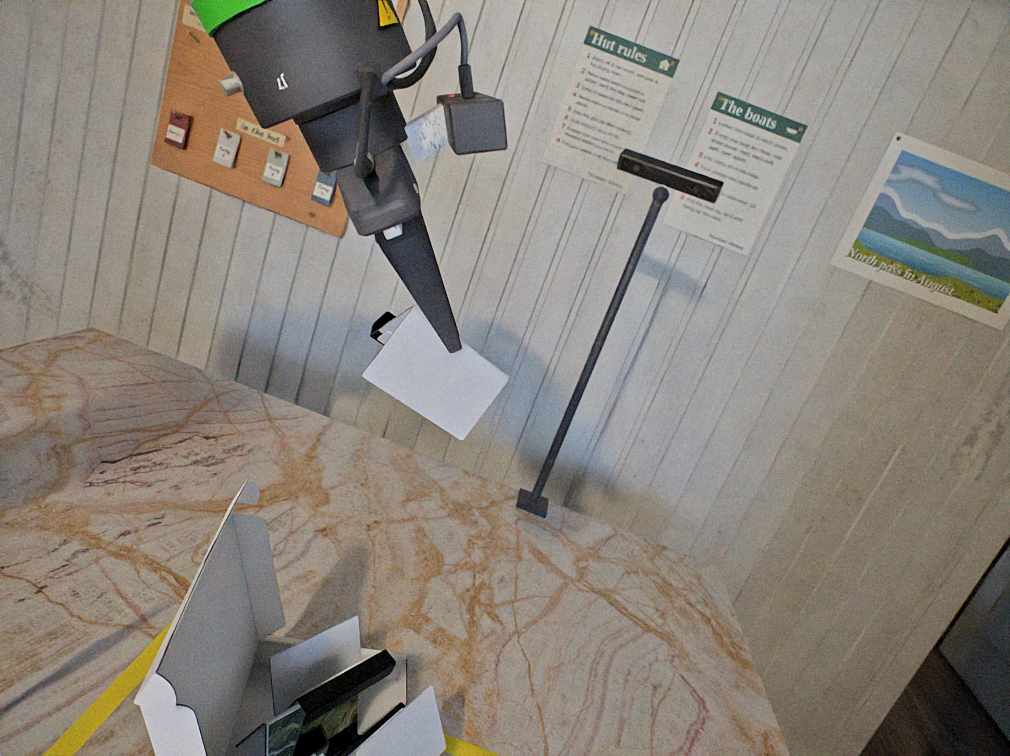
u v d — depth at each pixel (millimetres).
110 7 1387
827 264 1359
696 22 1267
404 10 1315
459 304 1473
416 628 732
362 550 831
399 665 640
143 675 555
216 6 297
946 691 2480
